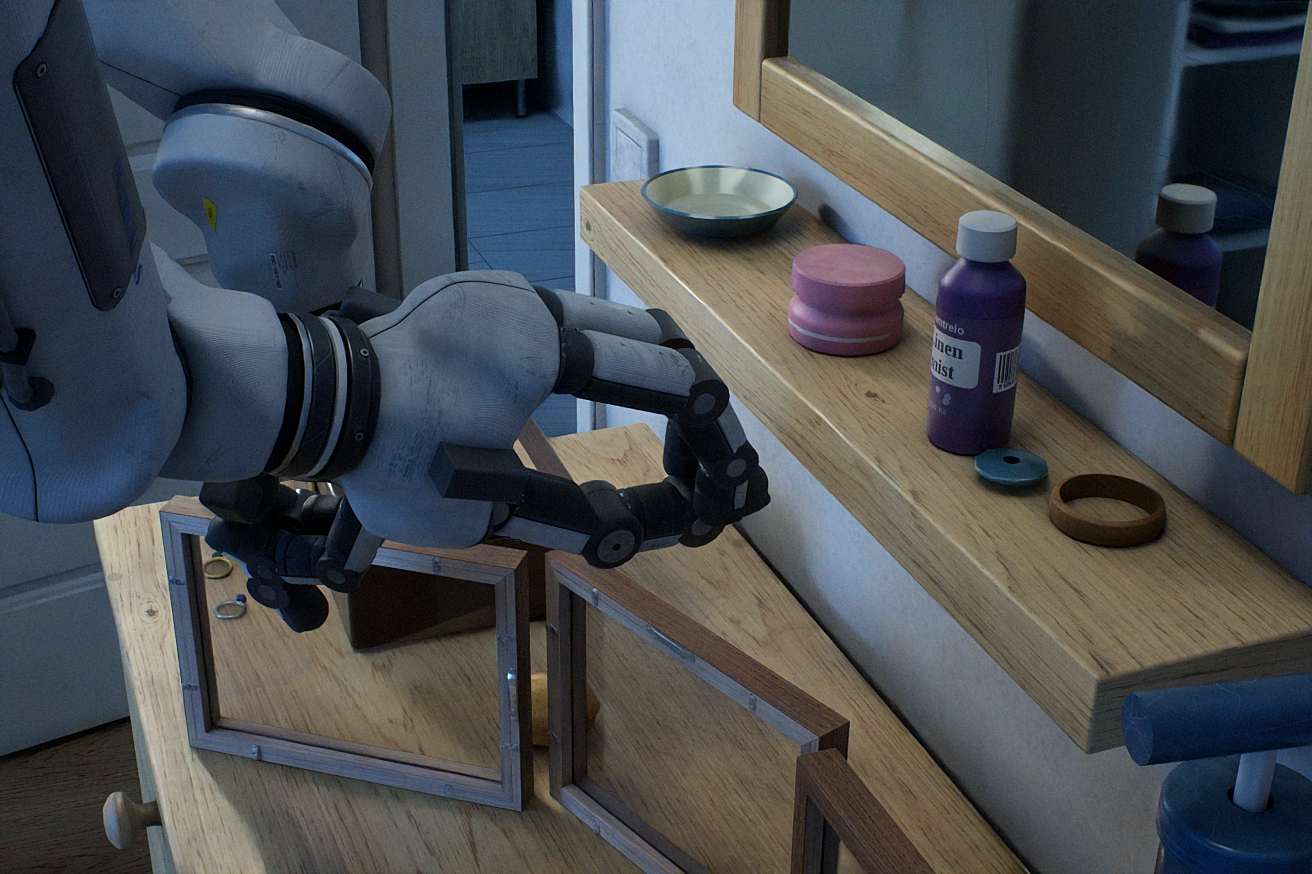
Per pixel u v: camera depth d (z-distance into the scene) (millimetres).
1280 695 620
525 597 999
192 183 739
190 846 1020
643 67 1435
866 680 1224
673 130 1396
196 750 1099
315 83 730
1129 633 747
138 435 592
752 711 879
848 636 1240
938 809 1056
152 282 574
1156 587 779
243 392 621
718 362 1043
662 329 734
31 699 2461
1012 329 858
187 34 714
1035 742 1025
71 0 460
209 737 1093
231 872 1001
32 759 2491
